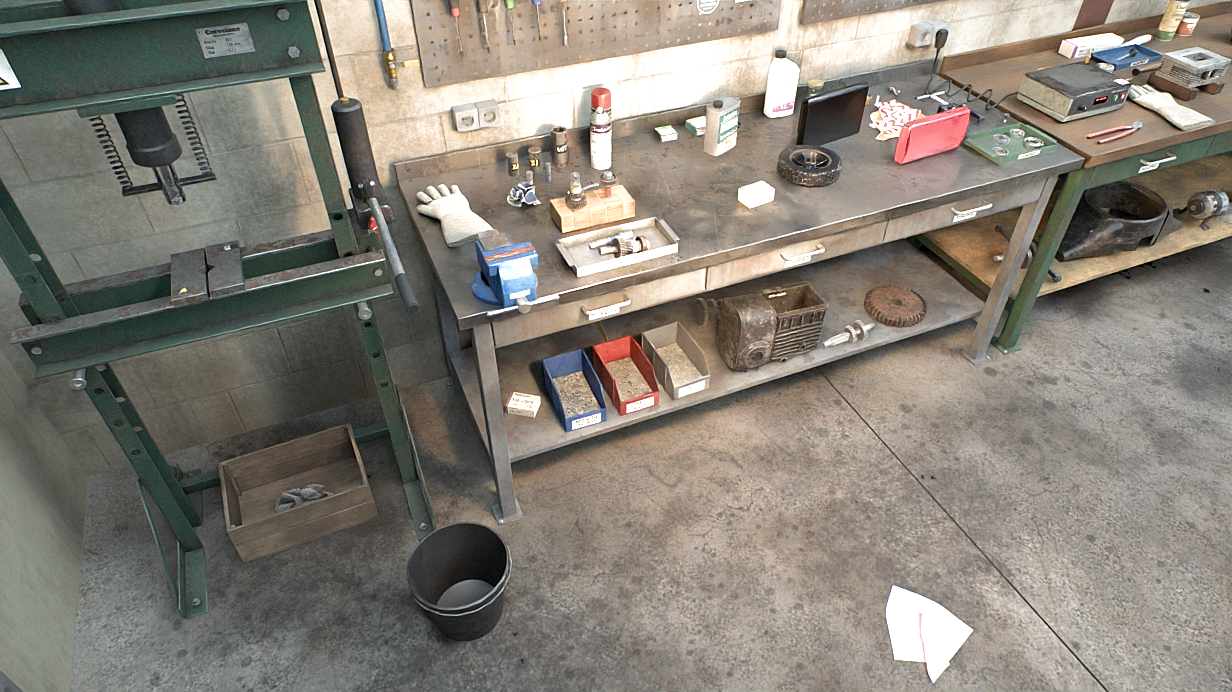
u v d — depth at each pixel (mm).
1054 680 2253
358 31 2245
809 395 3087
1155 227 3278
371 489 2746
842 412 3020
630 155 2652
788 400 3067
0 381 2341
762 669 2272
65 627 2309
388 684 2239
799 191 2482
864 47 2979
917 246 3649
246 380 2805
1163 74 3001
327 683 2241
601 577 2491
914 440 2916
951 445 2899
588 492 2737
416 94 2419
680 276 2285
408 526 2632
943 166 2598
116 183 2241
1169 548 2578
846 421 2986
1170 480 2783
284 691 2225
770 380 2858
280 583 2476
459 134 2552
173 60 1684
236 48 1716
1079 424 2977
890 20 2950
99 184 2226
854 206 2417
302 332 2774
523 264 1940
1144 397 3083
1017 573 2506
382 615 2395
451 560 2411
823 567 2519
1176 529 2632
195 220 2390
